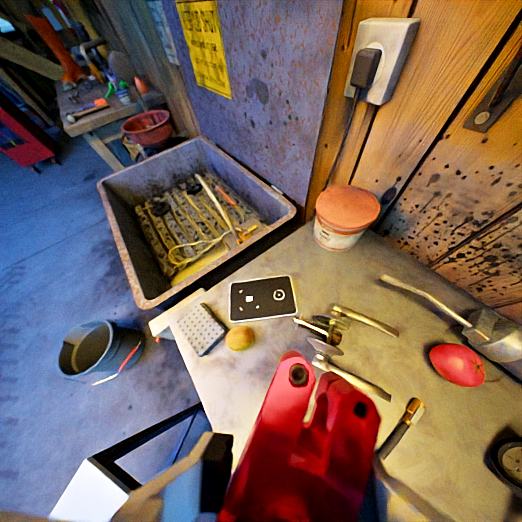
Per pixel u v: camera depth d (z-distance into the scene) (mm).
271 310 361
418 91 272
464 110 247
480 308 340
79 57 2223
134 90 1053
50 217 2126
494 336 269
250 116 492
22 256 1832
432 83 257
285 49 317
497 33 198
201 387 323
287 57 322
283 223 506
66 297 1514
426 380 294
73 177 2563
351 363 317
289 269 427
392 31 239
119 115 1252
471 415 267
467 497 230
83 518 353
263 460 61
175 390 1081
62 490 910
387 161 364
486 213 289
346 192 393
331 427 62
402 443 260
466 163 275
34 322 1424
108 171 2543
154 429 586
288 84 349
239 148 634
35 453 999
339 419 62
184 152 840
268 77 377
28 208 2276
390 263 407
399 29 233
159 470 910
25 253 1850
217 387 320
